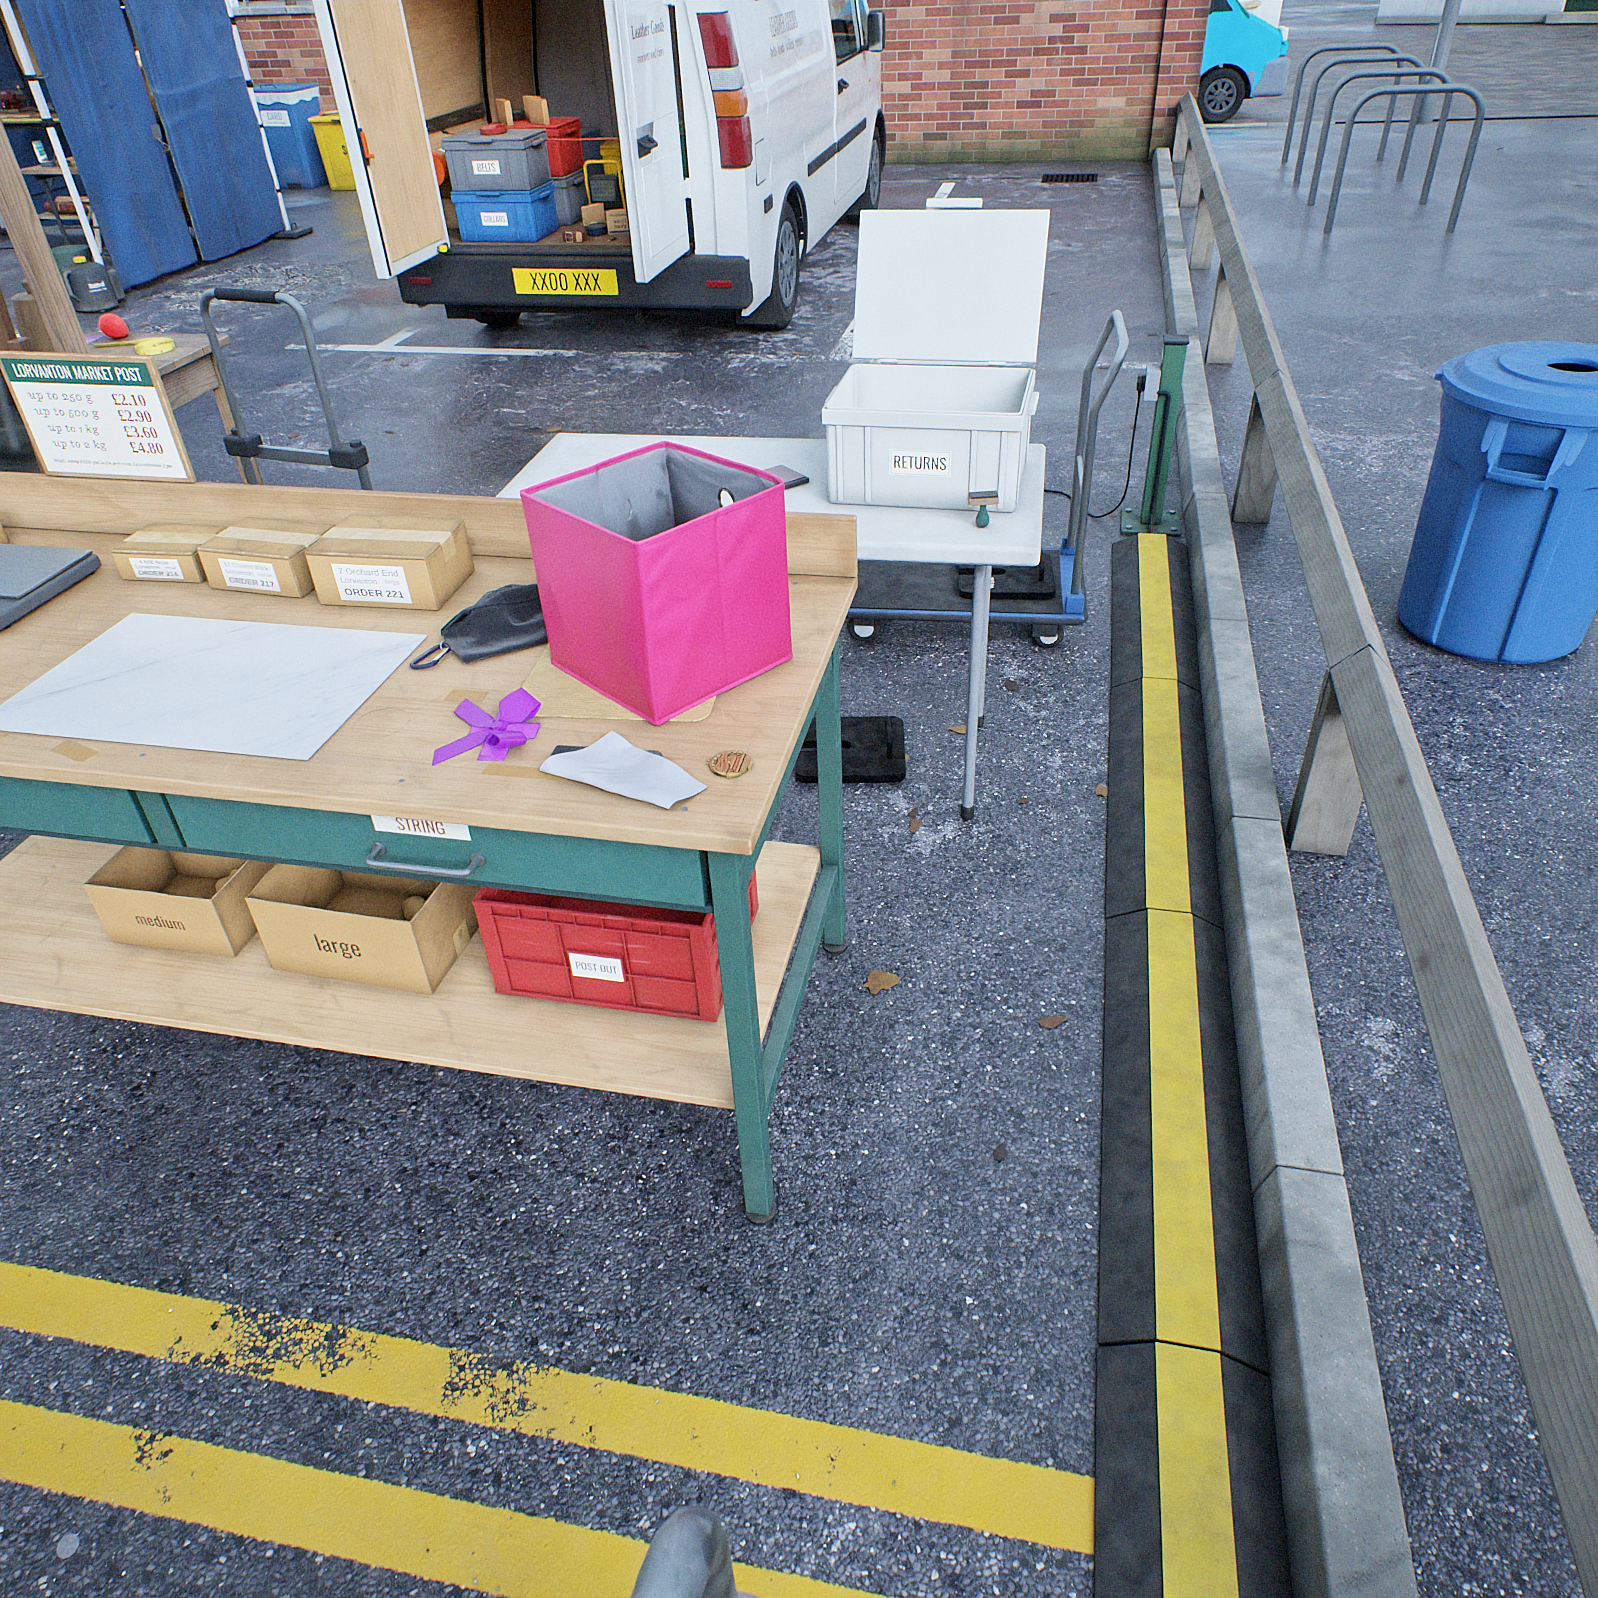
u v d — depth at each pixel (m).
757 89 5.426
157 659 1.931
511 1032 2.033
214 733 1.740
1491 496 3.144
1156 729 3.086
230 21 8.331
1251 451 4.067
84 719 1.787
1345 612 2.622
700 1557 0.614
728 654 1.752
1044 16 9.831
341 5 4.817
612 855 1.594
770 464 2.808
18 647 1.991
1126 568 3.893
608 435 3.017
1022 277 2.594
